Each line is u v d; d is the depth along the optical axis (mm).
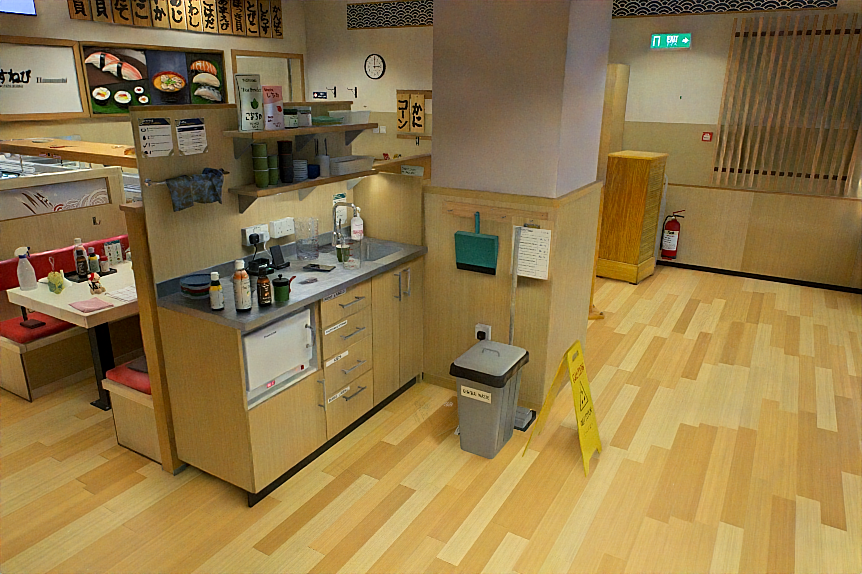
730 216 5961
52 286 3255
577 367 2944
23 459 3013
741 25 5472
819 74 5316
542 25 2908
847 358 4252
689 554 2449
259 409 2561
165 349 2689
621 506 2724
